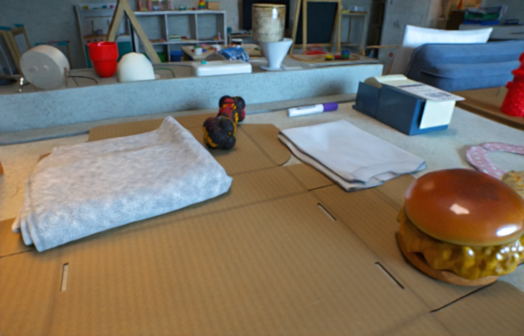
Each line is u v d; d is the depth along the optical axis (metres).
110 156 0.436
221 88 0.726
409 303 0.273
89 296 0.272
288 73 0.775
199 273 0.301
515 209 0.263
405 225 0.317
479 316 0.261
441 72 0.954
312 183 0.448
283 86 0.784
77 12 3.693
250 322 0.256
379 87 0.682
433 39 1.099
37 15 3.781
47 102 0.600
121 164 0.417
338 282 0.294
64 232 0.320
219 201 0.404
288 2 4.648
